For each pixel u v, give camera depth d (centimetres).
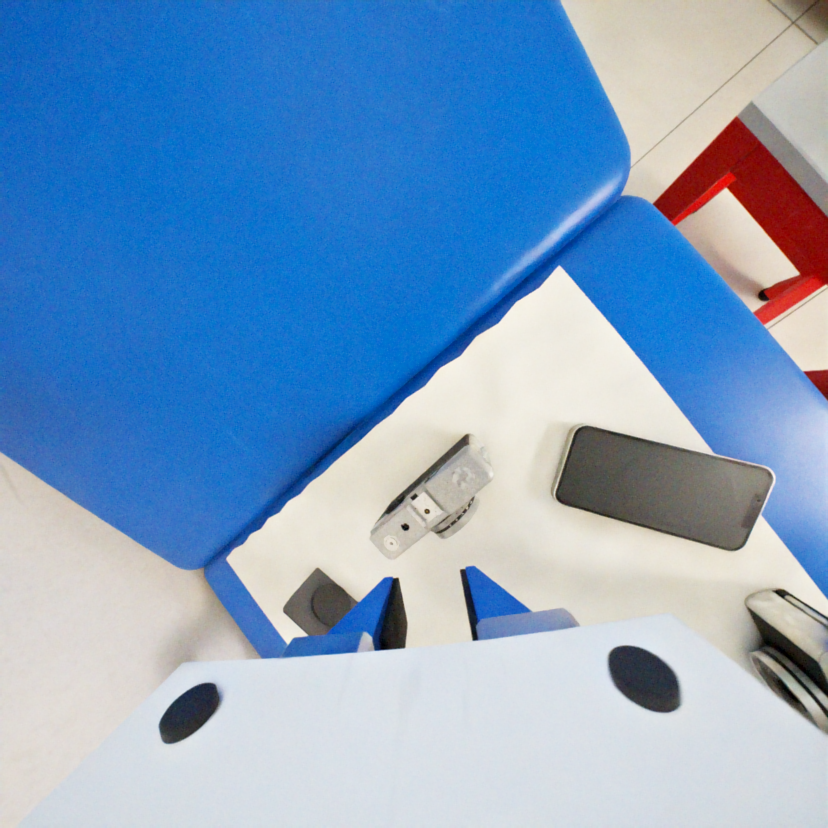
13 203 17.9
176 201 17.9
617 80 65.1
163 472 27.1
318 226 18.5
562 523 21.6
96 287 20.2
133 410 24.4
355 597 28.0
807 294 51.1
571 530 21.5
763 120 19.7
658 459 18.5
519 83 15.2
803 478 17.2
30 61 14.9
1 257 19.3
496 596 6.3
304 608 24.1
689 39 60.0
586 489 20.0
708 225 64.1
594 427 19.5
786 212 22.1
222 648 38.6
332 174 17.3
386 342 21.6
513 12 14.0
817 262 22.4
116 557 35.8
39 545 30.7
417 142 16.4
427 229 18.4
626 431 19.6
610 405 19.7
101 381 23.3
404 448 24.5
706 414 18.3
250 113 16.0
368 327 21.1
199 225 18.5
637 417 19.3
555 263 19.9
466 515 18.9
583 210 17.8
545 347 20.5
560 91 15.3
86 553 33.7
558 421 20.8
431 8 13.9
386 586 7.8
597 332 19.2
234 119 16.1
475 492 16.8
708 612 19.4
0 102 15.6
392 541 18.6
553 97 15.4
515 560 23.0
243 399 23.8
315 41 14.6
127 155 16.9
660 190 65.9
